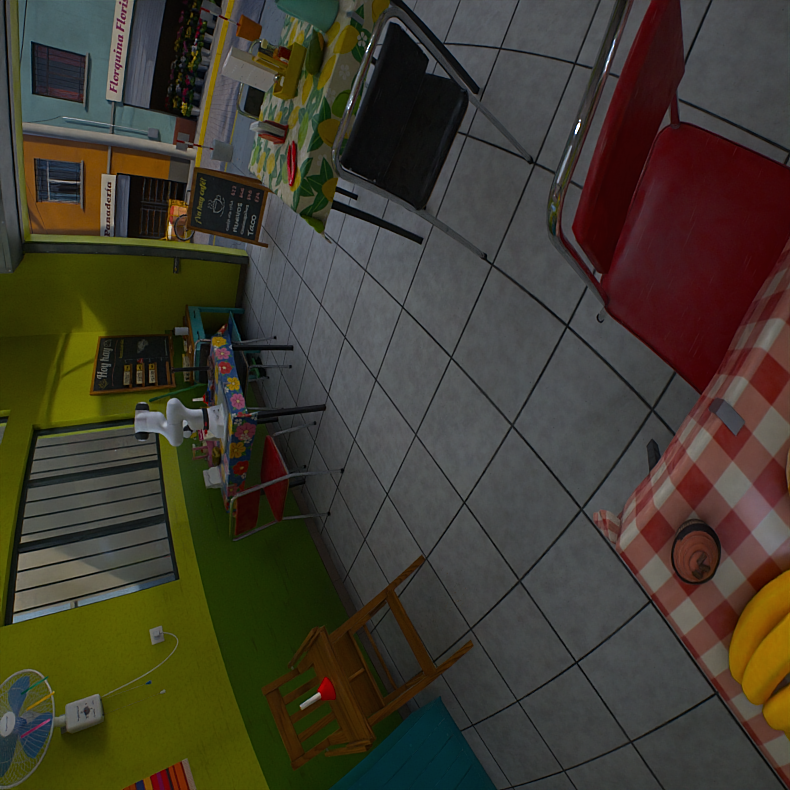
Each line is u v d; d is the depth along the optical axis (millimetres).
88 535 1601
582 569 995
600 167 302
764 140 424
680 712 657
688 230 404
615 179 323
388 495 1832
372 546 1989
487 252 1231
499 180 1142
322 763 1398
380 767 1195
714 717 566
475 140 1198
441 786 1201
